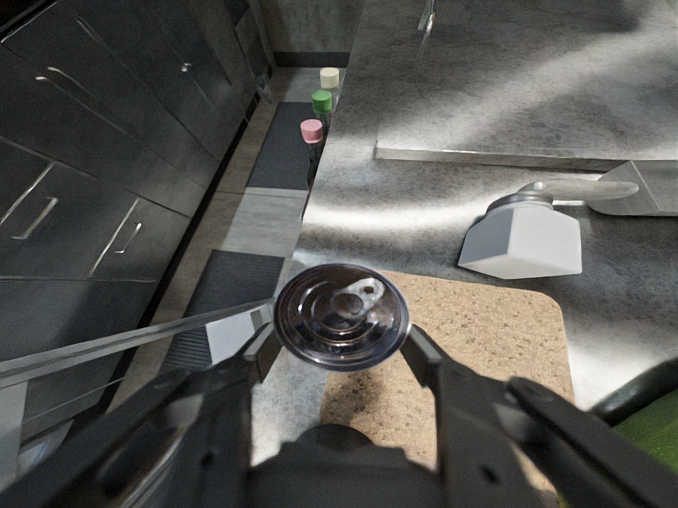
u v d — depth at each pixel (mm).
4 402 170
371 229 162
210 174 1138
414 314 134
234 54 1160
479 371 120
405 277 143
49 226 563
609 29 229
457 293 137
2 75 448
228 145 1242
